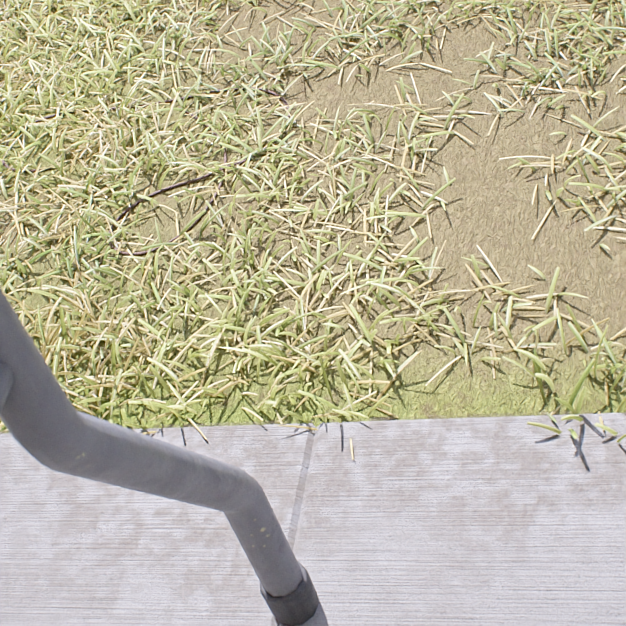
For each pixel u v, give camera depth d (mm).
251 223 1010
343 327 897
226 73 1188
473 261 893
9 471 871
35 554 810
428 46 1120
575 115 1001
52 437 442
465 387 825
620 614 670
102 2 1362
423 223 955
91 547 802
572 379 806
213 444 837
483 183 971
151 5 1317
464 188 972
